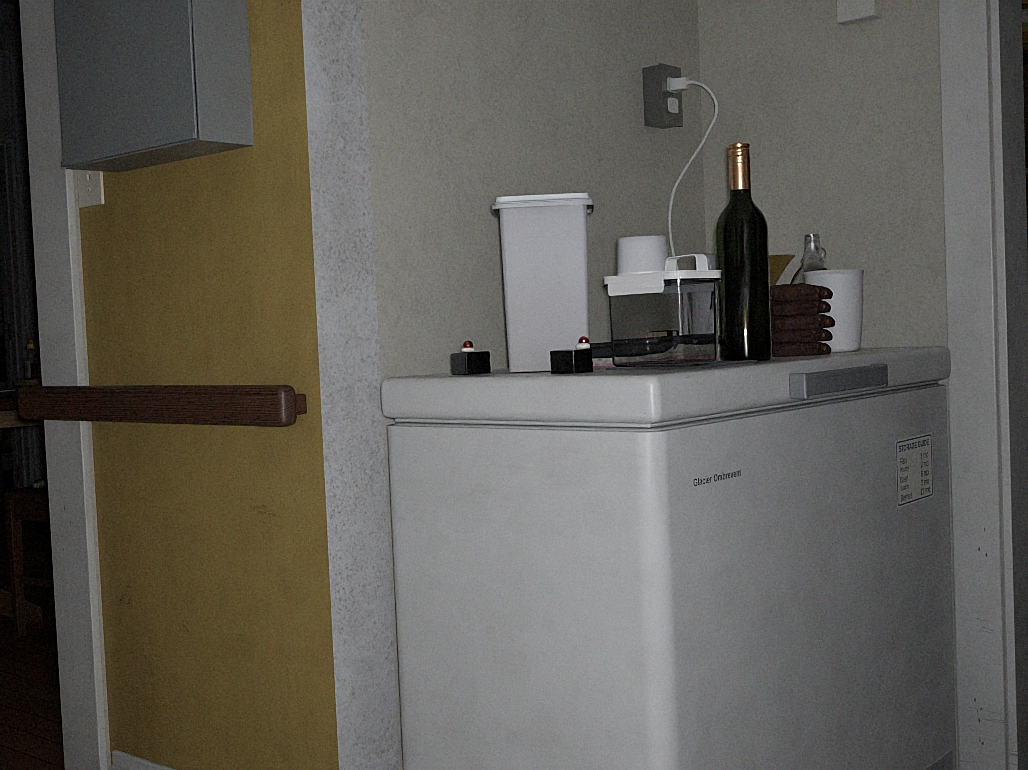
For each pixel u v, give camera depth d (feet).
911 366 6.746
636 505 4.959
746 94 8.329
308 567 6.087
